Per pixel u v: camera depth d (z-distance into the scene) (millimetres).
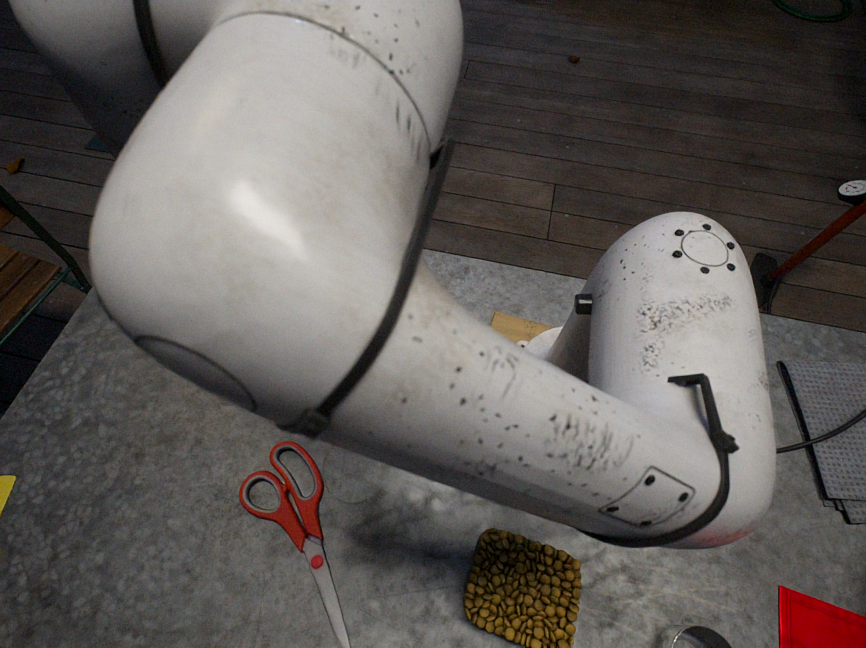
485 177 1835
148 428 475
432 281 116
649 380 193
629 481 135
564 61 2197
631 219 1731
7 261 1084
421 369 103
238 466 457
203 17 139
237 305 91
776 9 2408
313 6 117
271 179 94
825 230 1327
